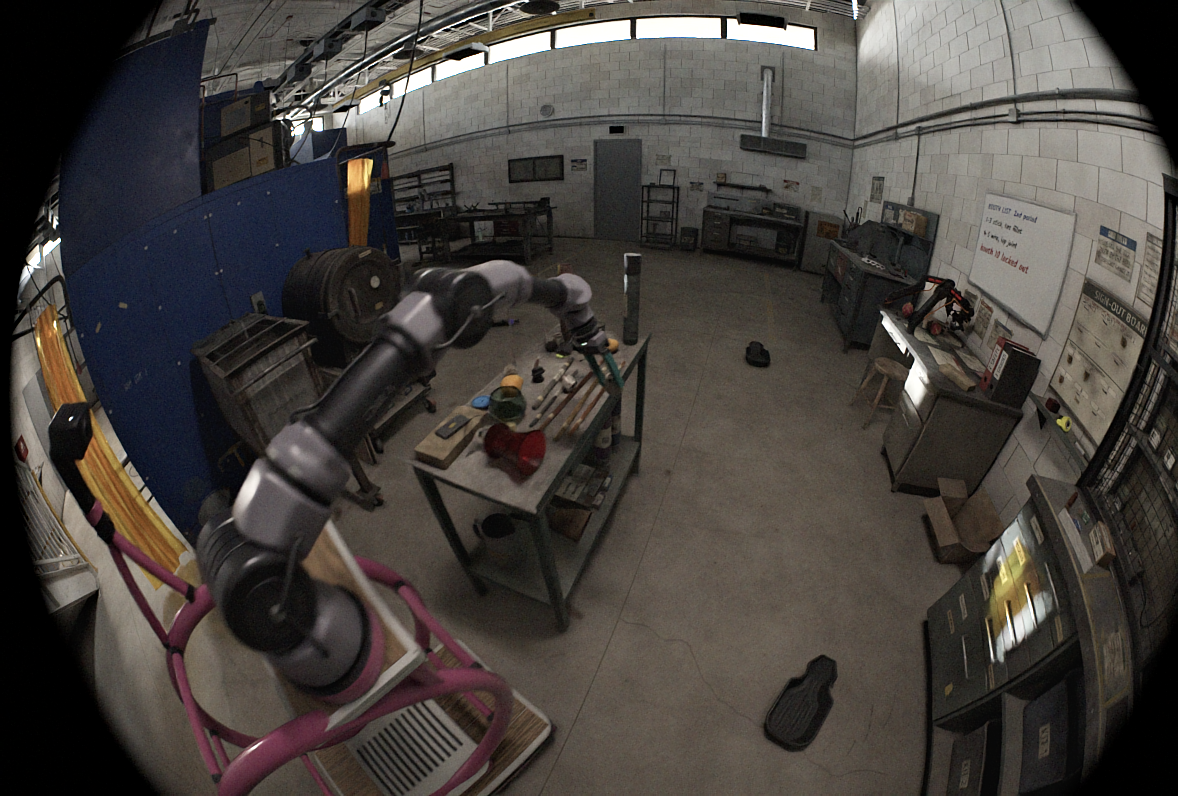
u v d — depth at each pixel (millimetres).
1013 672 439
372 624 365
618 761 869
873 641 1139
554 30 5182
